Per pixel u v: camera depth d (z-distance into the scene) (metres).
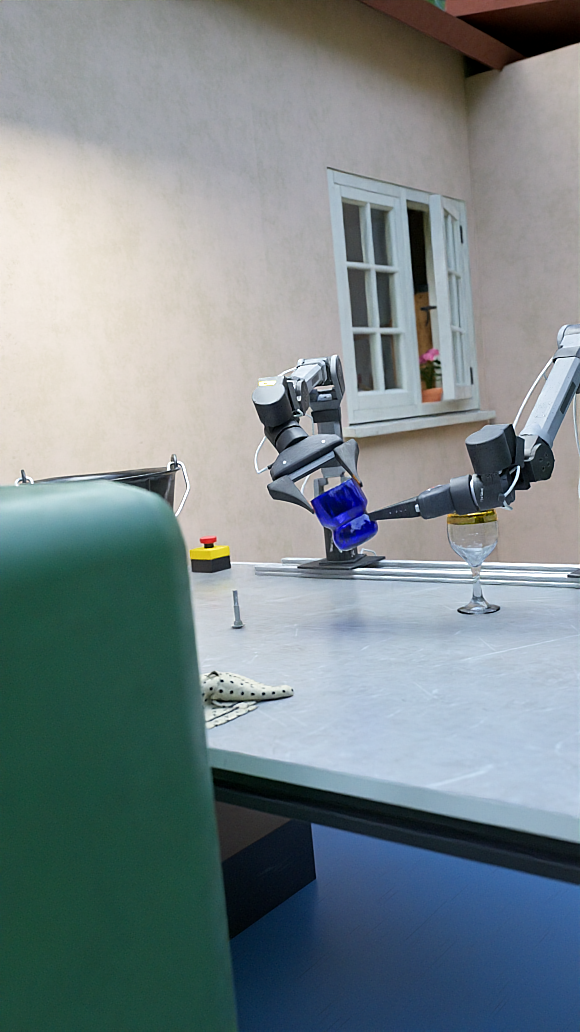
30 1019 0.658
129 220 2.534
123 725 0.727
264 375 2.973
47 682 0.672
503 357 4.111
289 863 1.892
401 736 1.055
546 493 4.083
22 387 2.261
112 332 2.484
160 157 2.627
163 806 0.760
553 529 4.087
